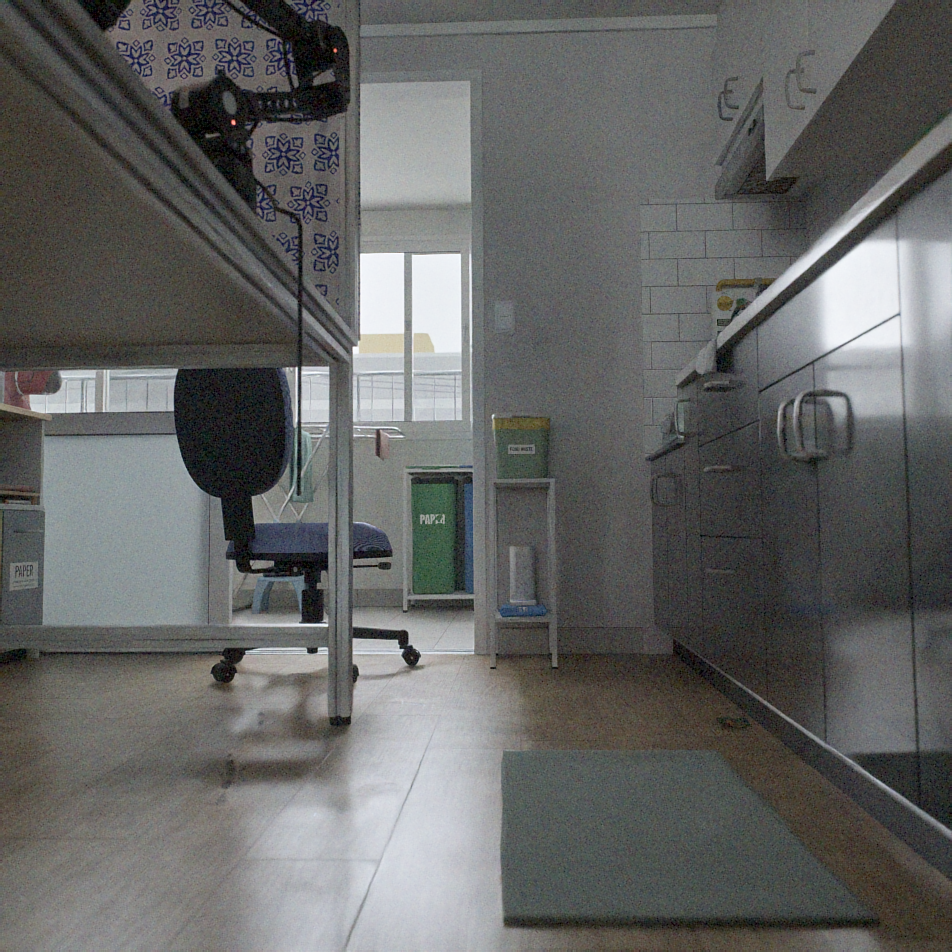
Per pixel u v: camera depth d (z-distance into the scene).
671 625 2.736
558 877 1.117
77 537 3.238
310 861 1.189
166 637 2.039
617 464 3.138
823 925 0.987
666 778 1.552
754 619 1.769
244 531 2.566
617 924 0.993
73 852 1.229
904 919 1.000
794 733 1.729
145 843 1.262
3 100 0.889
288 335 1.982
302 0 2.204
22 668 2.875
